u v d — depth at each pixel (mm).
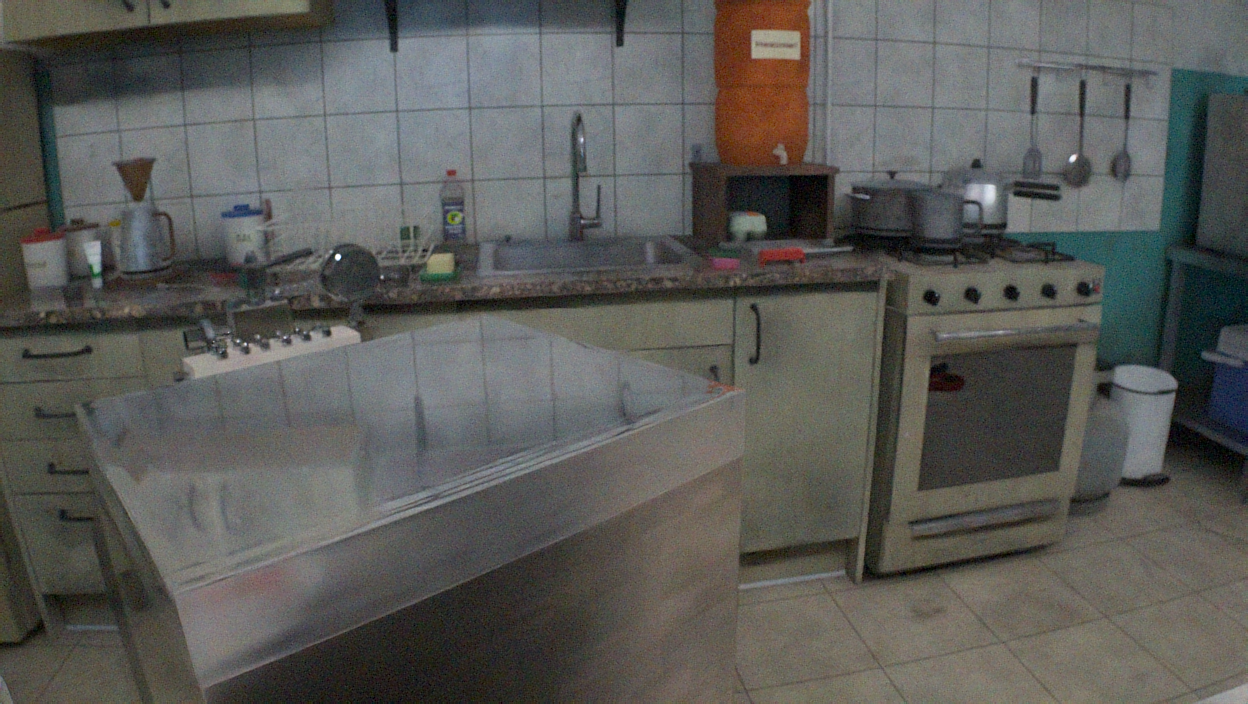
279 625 559
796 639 1878
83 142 1994
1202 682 1568
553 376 969
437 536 649
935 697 1638
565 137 2232
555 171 2250
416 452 749
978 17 2347
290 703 573
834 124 2353
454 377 969
